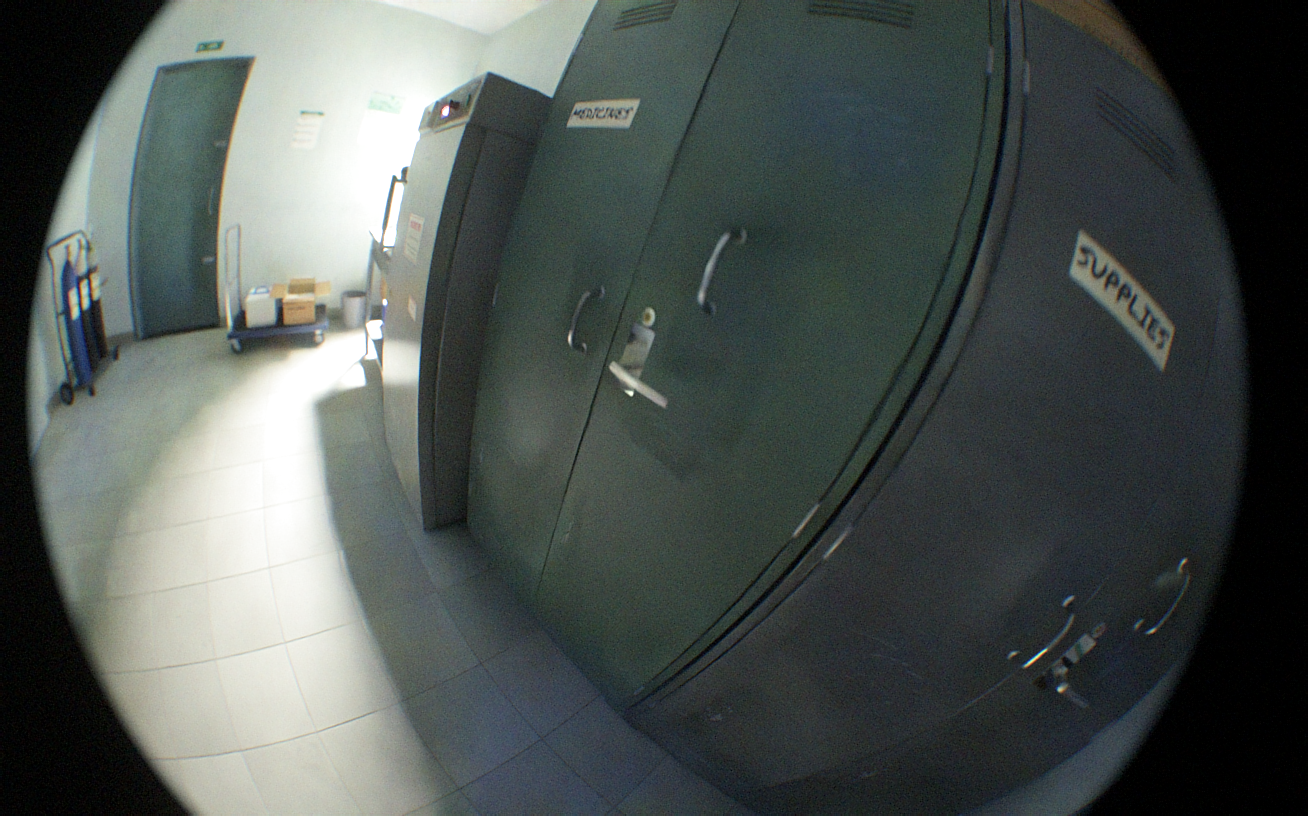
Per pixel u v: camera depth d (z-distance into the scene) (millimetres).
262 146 1028
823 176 336
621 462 608
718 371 469
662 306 514
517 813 413
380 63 1334
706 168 433
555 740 657
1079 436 168
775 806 436
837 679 374
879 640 337
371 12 958
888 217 298
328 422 1338
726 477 480
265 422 1093
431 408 908
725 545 491
